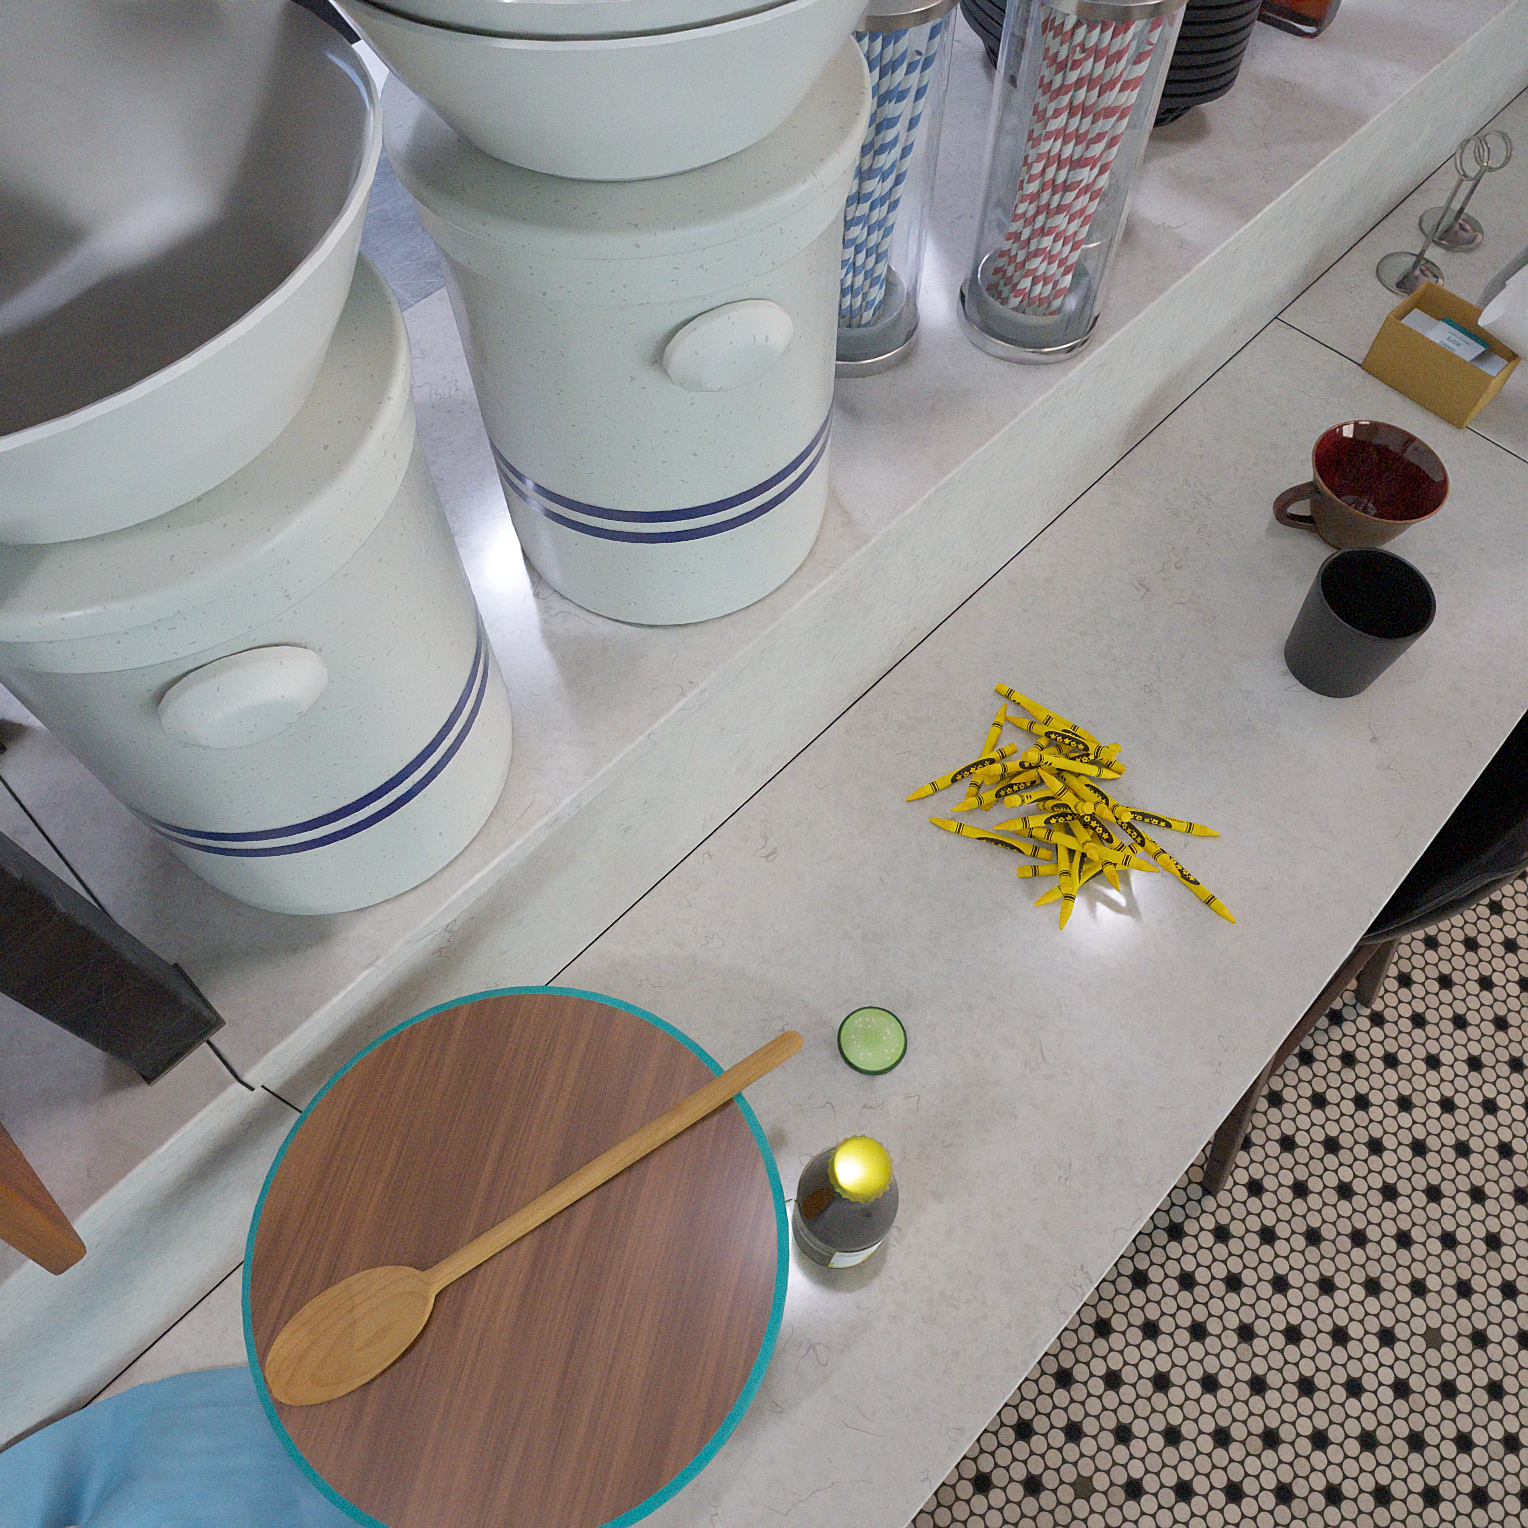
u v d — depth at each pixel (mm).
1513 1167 1623
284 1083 617
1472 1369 1498
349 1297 558
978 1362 690
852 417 759
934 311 808
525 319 496
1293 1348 1515
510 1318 559
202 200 425
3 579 362
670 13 362
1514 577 973
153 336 394
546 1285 566
